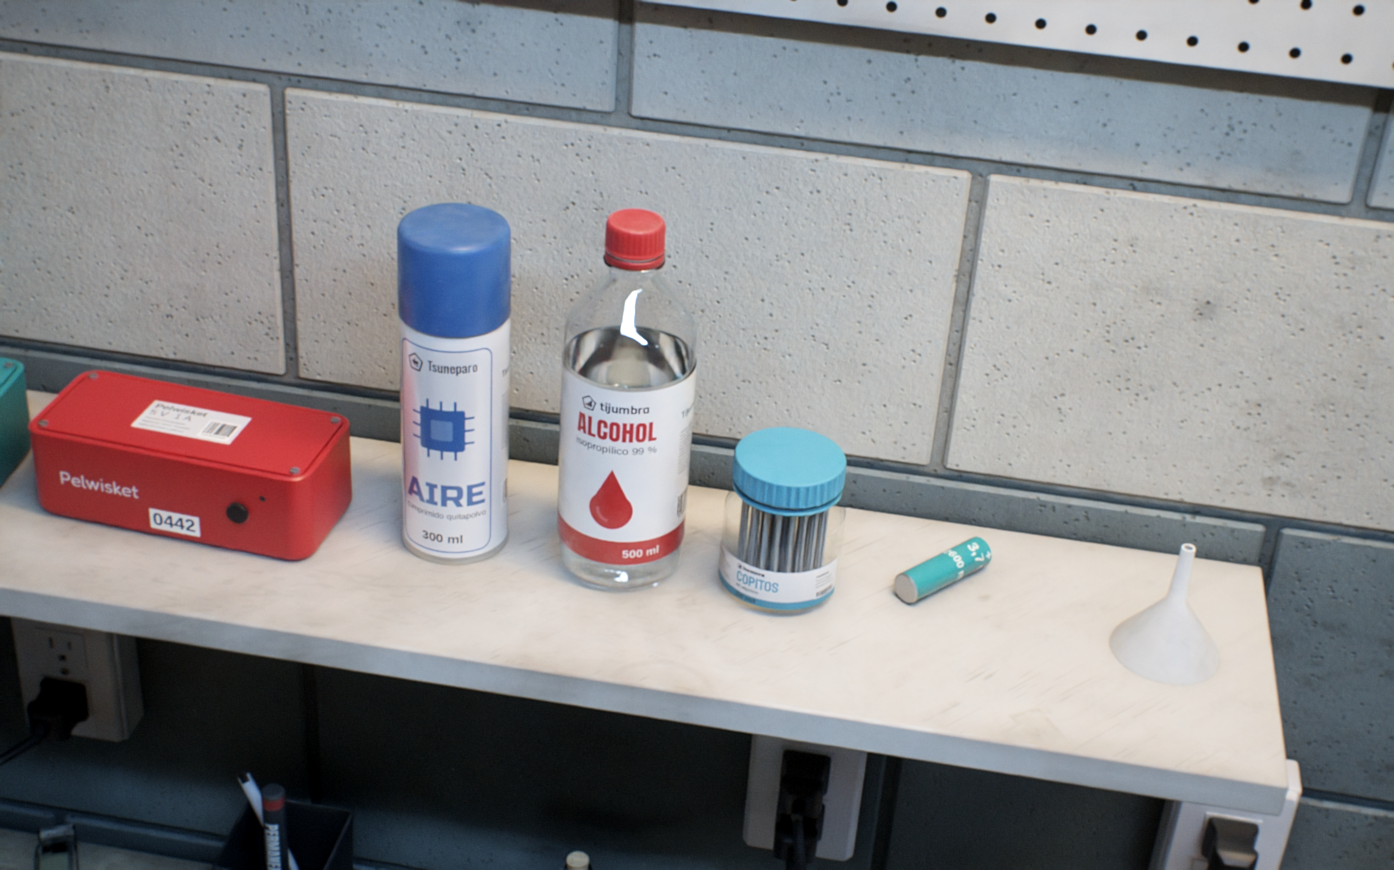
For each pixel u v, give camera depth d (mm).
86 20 1119
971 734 1021
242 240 1175
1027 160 1066
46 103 1150
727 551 1096
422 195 1139
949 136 1067
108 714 1343
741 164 1095
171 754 1403
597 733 1326
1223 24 987
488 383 1067
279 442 1113
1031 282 1103
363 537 1138
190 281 1196
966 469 1172
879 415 1163
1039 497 1174
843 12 1017
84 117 1151
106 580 1088
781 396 1168
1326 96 1020
